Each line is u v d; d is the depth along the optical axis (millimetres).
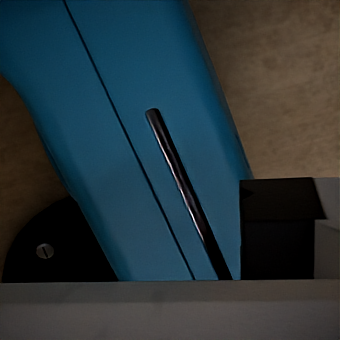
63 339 52
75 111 185
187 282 61
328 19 317
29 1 171
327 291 57
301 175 351
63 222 345
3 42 175
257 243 94
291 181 105
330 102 335
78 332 53
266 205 97
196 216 217
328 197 99
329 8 314
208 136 191
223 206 202
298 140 342
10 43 175
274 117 336
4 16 172
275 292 57
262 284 59
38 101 183
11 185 340
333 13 315
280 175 350
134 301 56
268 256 94
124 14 174
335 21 317
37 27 174
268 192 101
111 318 54
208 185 198
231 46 318
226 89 327
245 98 330
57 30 175
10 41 175
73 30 175
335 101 335
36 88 181
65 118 185
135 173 194
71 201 342
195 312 54
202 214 220
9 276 356
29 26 174
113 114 186
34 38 175
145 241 205
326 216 93
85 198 198
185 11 180
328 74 328
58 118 185
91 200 197
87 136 188
